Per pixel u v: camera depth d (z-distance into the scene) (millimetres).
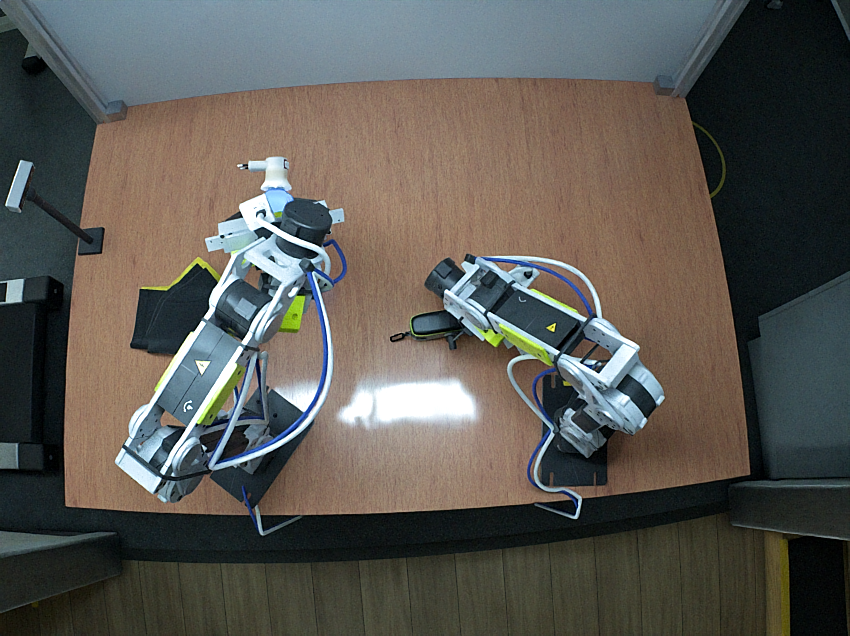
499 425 1119
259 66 1204
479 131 1268
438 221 1215
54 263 2022
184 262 1186
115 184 1228
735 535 1828
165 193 1223
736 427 1122
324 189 1229
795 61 2329
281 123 1266
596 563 1809
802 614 1613
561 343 791
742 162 2175
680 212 1233
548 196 1234
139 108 1277
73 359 1131
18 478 1823
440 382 1137
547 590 1787
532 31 1143
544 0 1049
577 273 896
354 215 1215
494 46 1192
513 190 1235
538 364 1148
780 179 2164
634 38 1155
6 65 2258
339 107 1278
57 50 990
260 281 748
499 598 1780
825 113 2263
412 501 1082
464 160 1250
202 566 1782
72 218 2067
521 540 1824
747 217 2116
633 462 1104
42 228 2056
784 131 2224
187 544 1798
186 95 1273
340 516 1836
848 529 1197
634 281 1193
